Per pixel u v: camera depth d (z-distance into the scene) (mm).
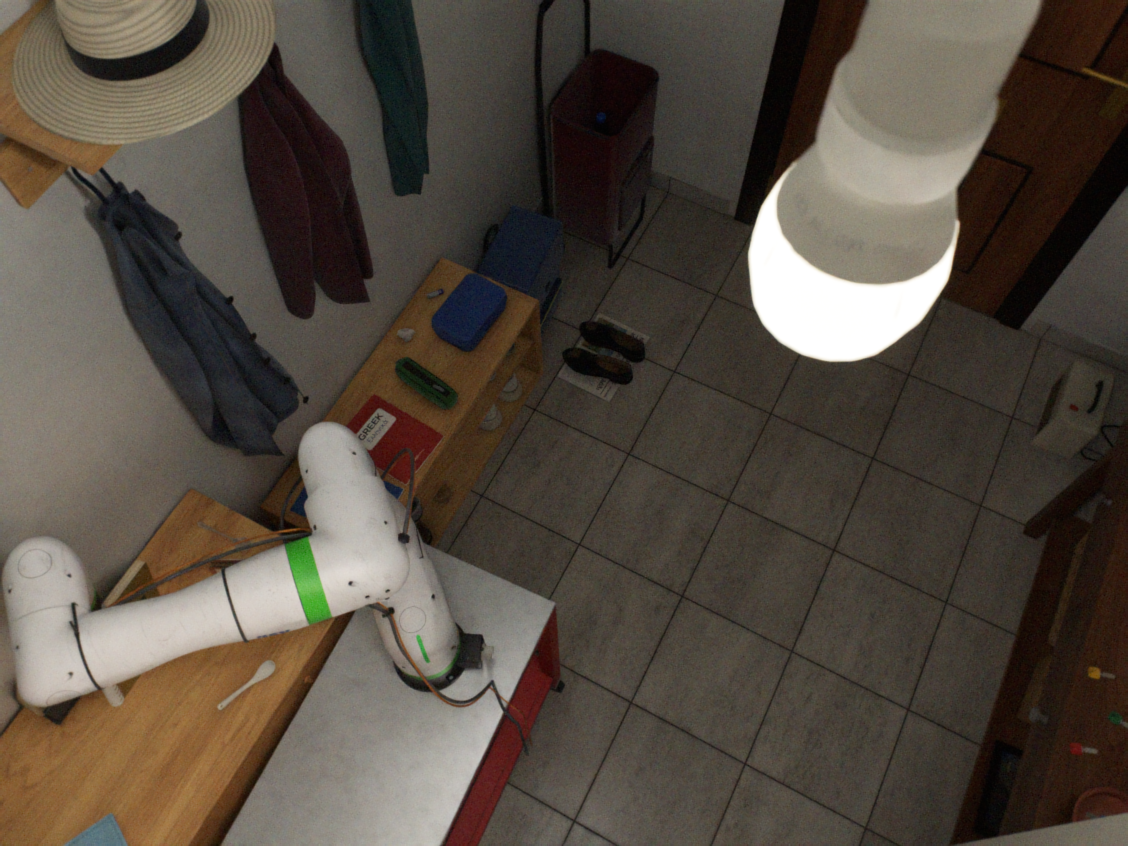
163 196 1679
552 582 2817
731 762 2584
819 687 2674
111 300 1670
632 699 2661
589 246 3389
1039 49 2388
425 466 2488
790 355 3175
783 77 2829
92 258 1588
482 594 1998
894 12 212
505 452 3015
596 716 2640
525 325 2855
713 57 2911
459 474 2917
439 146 2536
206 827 1836
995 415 3067
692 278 3322
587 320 3244
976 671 2693
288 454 2493
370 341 2646
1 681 1828
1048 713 1961
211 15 1251
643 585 2811
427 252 2738
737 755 2592
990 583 2811
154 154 1617
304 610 1333
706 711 2645
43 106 1194
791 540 2875
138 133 1175
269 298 2110
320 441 1444
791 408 3083
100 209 1435
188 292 1643
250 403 1872
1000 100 2561
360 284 2114
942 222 267
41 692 1244
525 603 1988
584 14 2824
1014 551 2856
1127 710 1864
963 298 3230
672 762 2584
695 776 2568
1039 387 3113
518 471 2984
